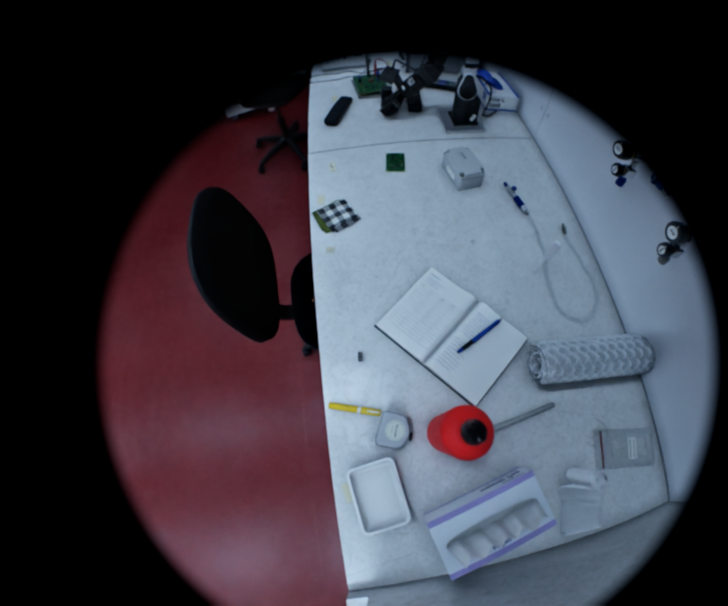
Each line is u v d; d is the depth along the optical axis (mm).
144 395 1466
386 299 669
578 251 725
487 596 415
